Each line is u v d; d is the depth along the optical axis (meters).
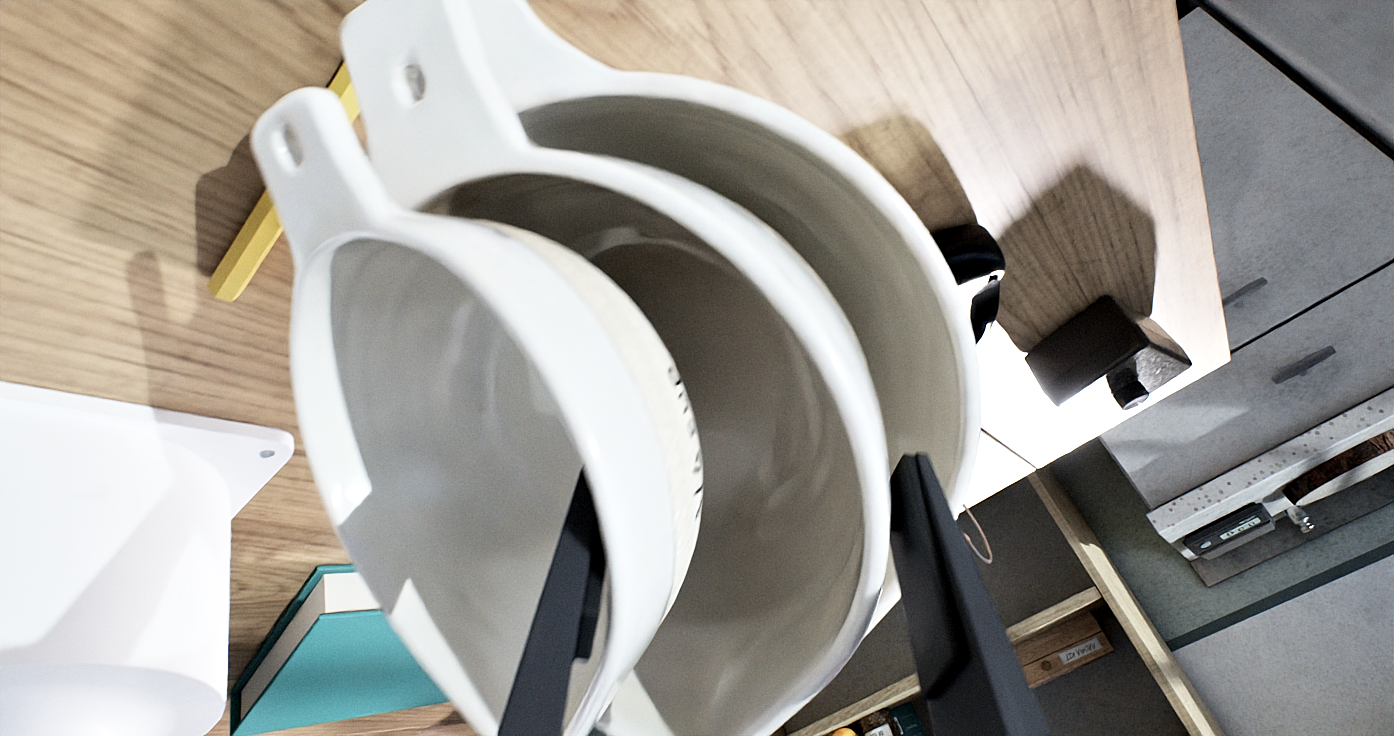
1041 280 0.357
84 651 0.185
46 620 0.182
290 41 0.160
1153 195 0.330
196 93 0.162
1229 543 1.344
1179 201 0.342
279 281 0.208
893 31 0.211
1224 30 1.410
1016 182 0.288
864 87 0.224
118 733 0.206
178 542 0.223
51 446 0.205
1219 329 0.494
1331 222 1.224
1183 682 1.514
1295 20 1.325
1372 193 1.204
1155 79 0.268
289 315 0.219
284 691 0.375
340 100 0.166
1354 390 1.143
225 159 0.175
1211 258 0.402
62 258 0.181
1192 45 1.435
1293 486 1.259
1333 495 1.571
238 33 0.155
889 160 0.254
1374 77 1.232
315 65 0.165
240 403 0.240
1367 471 1.265
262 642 0.383
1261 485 1.180
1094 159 0.294
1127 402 0.402
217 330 0.214
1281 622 1.570
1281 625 1.568
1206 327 0.483
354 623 0.340
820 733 1.707
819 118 0.228
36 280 0.183
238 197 0.184
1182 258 0.390
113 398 0.221
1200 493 1.197
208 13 0.150
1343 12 1.286
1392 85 1.214
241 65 0.160
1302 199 1.257
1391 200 1.187
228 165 0.177
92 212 0.174
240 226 0.190
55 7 0.141
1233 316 1.263
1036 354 0.410
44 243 0.176
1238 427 1.213
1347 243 1.203
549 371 0.080
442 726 0.614
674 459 0.092
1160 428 1.275
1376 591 1.501
